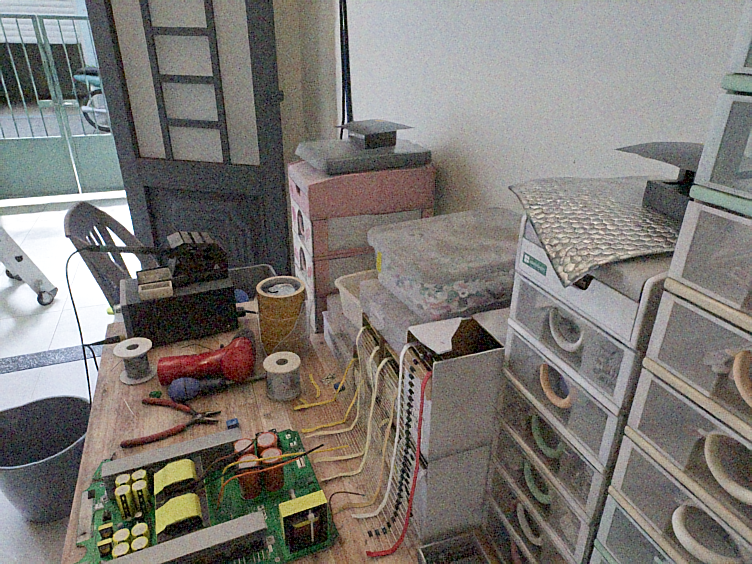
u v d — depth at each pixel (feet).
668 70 1.863
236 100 5.900
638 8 1.944
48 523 5.076
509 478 1.922
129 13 5.772
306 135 7.250
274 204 6.234
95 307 8.957
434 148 3.649
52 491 4.838
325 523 2.139
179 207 6.627
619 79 2.068
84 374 7.232
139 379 3.119
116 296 5.828
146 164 6.413
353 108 5.179
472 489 2.108
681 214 1.417
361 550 2.124
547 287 1.549
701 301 1.046
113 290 5.814
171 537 2.002
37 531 4.997
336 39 5.377
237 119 5.992
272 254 6.533
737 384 1.017
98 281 5.345
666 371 1.155
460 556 2.073
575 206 1.556
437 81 3.471
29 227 12.463
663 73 1.883
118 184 14.709
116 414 2.854
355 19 4.769
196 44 5.741
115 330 3.642
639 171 2.039
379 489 2.304
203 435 2.712
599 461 1.454
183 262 3.426
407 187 3.416
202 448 2.400
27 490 4.730
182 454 2.366
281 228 6.348
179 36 5.748
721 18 1.666
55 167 14.001
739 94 0.947
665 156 1.419
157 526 2.037
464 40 3.090
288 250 6.541
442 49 3.349
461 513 2.146
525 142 2.680
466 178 3.292
